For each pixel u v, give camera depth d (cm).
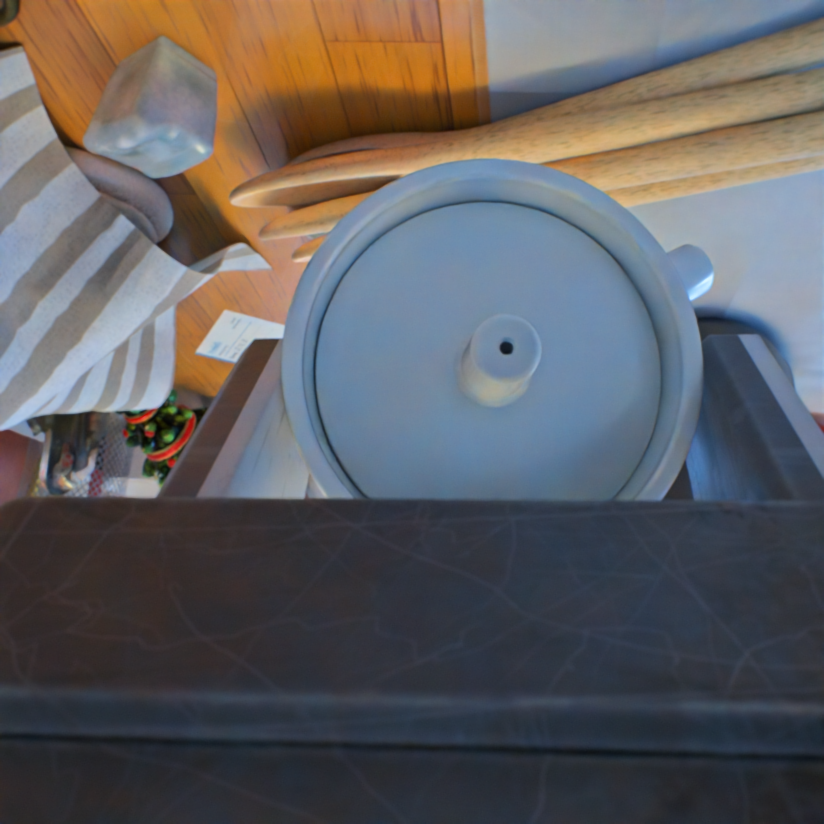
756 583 7.2
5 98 35.0
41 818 6.1
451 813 6.0
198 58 33.2
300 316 13.0
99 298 38.6
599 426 13.4
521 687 6.4
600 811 5.9
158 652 6.9
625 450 13.5
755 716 6.2
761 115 28.8
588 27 29.7
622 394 13.5
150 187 41.0
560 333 13.4
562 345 13.4
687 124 29.7
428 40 31.1
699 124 29.6
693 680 6.4
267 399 12.4
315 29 31.2
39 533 8.0
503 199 13.9
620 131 30.5
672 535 7.6
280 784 6.2
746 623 6.8
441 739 6.3
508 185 13.6
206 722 6.5
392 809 6.0
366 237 13.5
